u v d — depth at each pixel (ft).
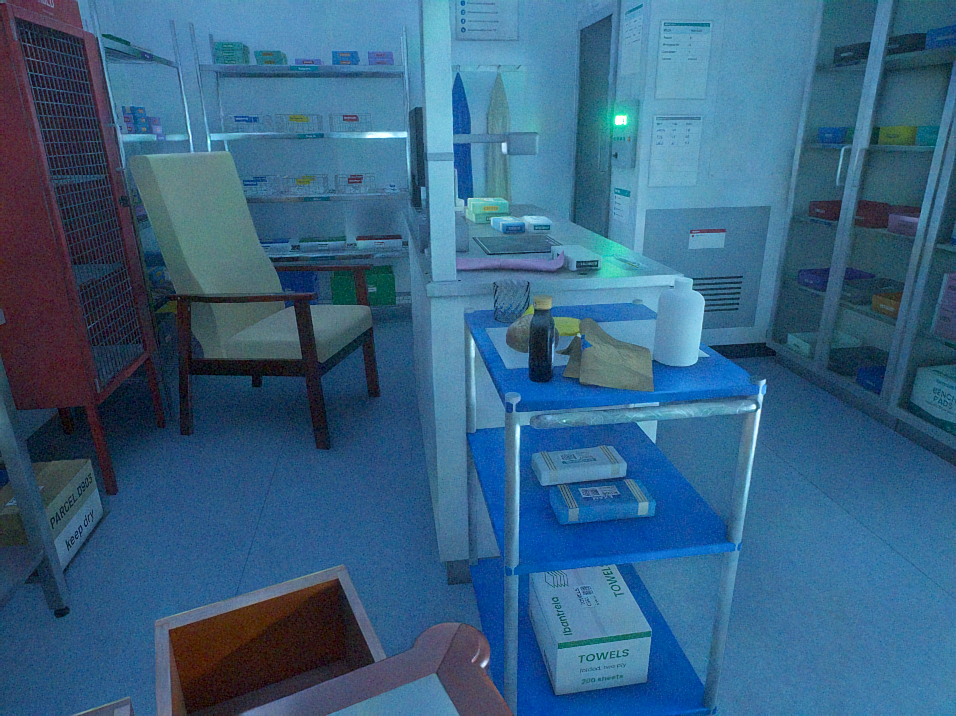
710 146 10.421
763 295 11.486
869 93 8.805
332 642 2.733
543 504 4.158
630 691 4.330
